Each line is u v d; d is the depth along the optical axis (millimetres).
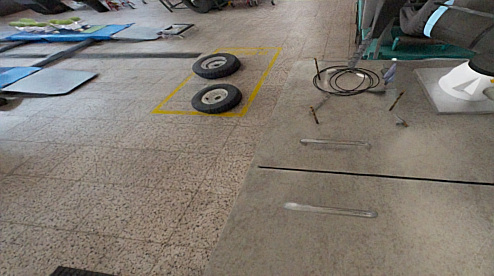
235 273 222
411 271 213
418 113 379
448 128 348
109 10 3493
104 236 840
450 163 300
